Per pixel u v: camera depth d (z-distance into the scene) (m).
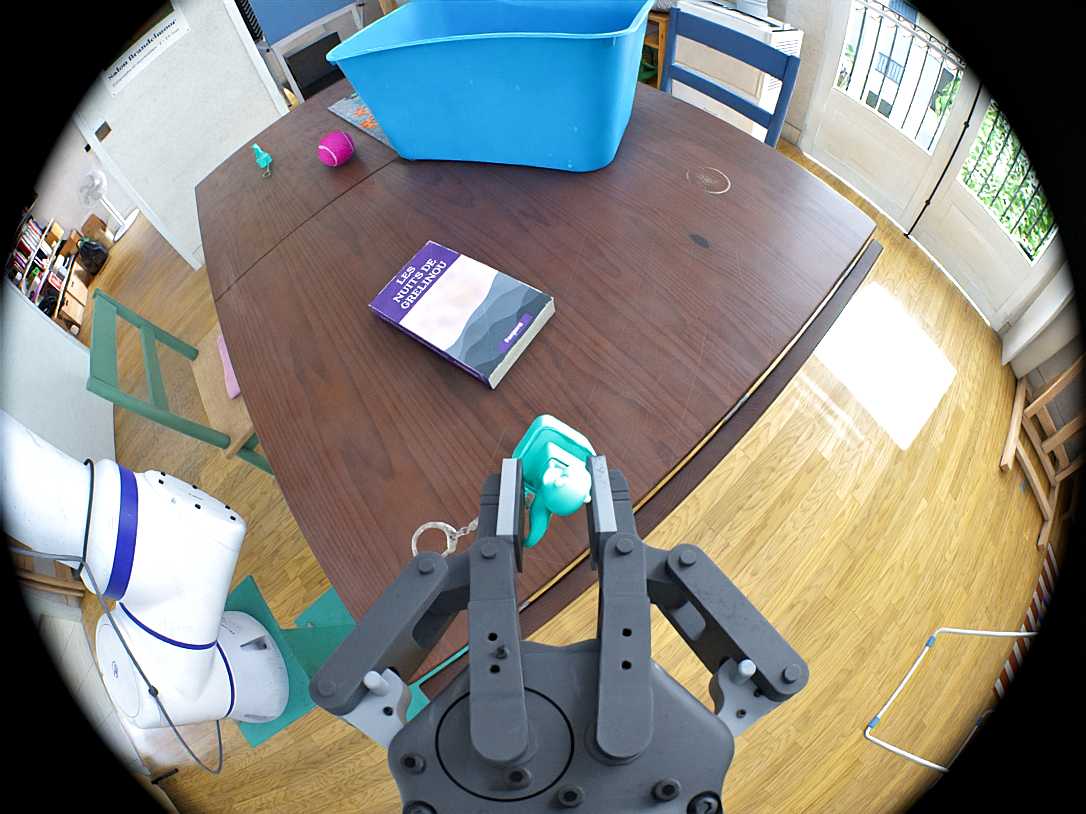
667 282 0.451
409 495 0.393
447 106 0.461
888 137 1.081
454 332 0.428
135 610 0.271
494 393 0.423
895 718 0.677
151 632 0.276
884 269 1.274
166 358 1.539
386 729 0.082
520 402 0.416
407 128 0.517
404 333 0.461
